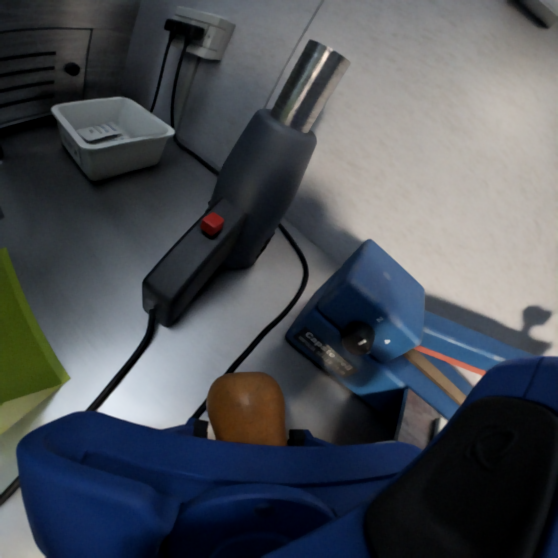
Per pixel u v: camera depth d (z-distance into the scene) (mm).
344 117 279
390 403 217
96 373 143
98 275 190
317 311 206
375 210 324
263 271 296
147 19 304
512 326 284
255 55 280
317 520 52
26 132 225
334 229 371
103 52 250
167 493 58
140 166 294
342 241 374
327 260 374
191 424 135
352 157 303
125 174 283
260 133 172
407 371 210
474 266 284
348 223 354
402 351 179
